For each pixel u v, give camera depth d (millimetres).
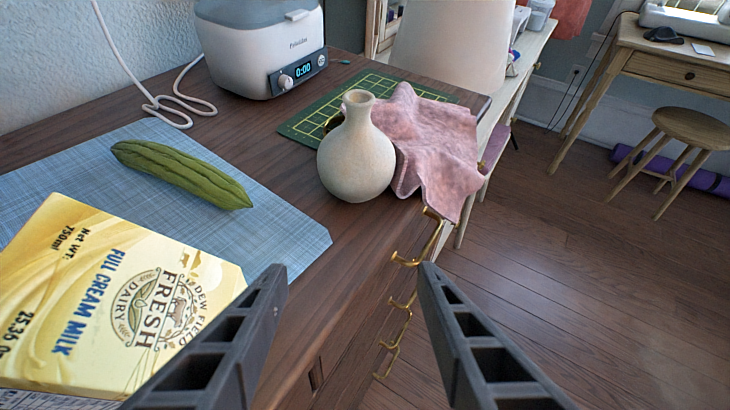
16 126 422
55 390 135
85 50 451
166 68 555
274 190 355
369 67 582
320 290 276
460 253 1443
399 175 338
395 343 712
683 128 1409
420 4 569
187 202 333
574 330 1229
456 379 70
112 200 329
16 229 298
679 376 1136
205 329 76
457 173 381
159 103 452
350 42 997
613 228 1604
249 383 72
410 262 428
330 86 525
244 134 422
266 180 365
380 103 416
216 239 304
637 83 1838
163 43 535
